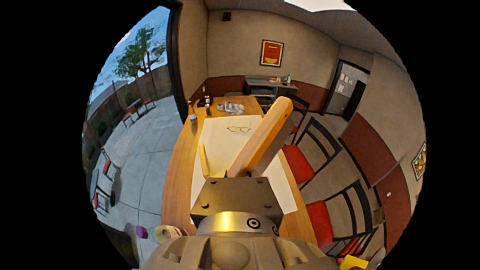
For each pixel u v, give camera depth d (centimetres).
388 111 75.1
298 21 99.8
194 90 120.7
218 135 58.9
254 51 167.3
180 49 54.8
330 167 176.1
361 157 165.6
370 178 134.3
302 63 196.5
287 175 45.2
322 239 42.3
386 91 63.4
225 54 161.7
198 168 43.7
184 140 54.4
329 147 215.1
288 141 215.0
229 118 71.2
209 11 62.3
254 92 208.8
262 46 157.9
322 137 237.7
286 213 33.8
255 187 9.6
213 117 71.3
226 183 10.0
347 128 203.0
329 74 218.5
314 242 24.7
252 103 90.1
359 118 160.3
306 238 26.4
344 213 111.4
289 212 34.0
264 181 10.7
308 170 80.9
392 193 66.4
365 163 153.1
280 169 47.0
